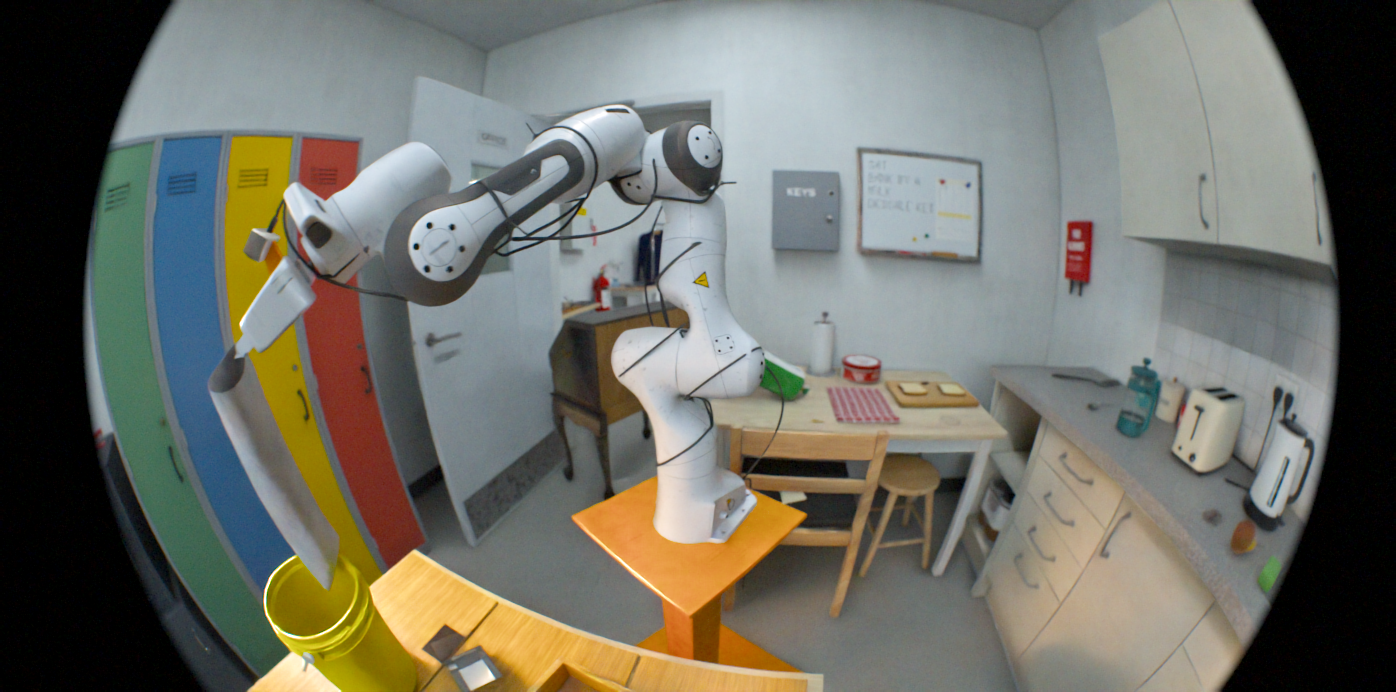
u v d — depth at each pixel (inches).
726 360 22.70
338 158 33.27
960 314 65.64
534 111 75.27
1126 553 16.19
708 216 24.01
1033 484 36.39
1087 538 22.84
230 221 18.10
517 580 49.87
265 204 23.11
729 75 65.77
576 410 72.01
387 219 11.81
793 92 64.13
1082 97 40.77
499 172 13.03
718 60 65.47
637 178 22.74
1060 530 28.02
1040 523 32.44
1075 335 52.48
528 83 74.17
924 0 52.74
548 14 63.54
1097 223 44.38
